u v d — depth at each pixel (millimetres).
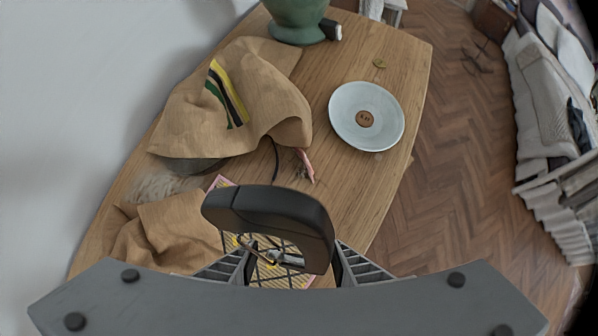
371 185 216
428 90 981
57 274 278
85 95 227
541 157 353
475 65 850
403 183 884
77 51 186
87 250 287
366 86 238
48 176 221
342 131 231
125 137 321
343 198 221
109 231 223
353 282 68
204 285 52
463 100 883
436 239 738
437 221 765
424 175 858
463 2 1098
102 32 200
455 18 1071
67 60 181
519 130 595
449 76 958
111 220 238
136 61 268
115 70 248
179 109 236
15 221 183
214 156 244
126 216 266
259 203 59
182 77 360
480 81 863
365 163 226
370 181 218
